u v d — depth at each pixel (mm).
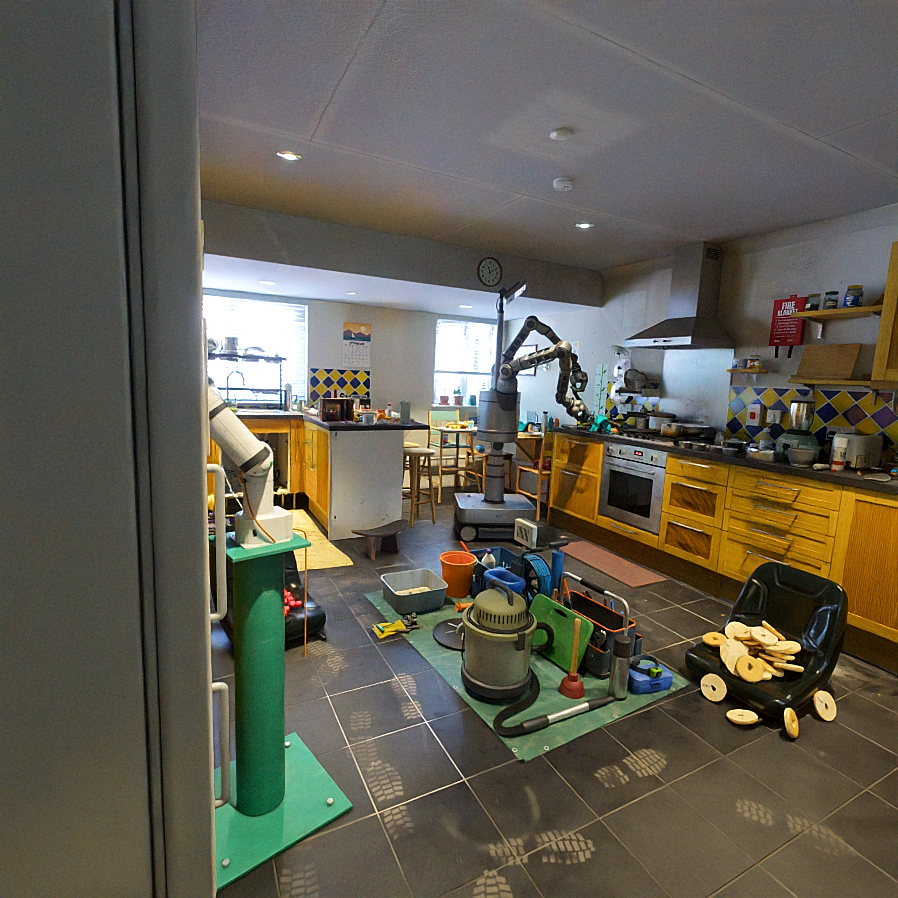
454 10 1427
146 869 523
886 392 2835
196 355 480
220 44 1624
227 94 1922
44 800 471
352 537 4008
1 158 395
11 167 398
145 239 451
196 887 552
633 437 3775
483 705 2039
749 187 2589
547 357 3676
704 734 1927
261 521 1367
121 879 512
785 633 2294
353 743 1801
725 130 2026
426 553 3744
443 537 4131
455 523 4345
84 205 423
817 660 2131
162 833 537
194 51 449
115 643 480
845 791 1682
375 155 2405
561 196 2833
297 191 2940
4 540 429
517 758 1765
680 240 3588
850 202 2732
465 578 2996
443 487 5970
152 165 442
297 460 4646
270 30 1546
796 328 3211
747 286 3530
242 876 1311
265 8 1452
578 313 5054
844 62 1577
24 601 442
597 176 2535
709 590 3242
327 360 5244
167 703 512
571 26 1470
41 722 461
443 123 2070
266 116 2077
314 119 2084
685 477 3328
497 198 2909
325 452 3947
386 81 1789
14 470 426
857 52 1528
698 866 1396
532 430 5388
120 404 454
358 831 1457
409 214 3273
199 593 511
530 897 1293
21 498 431
